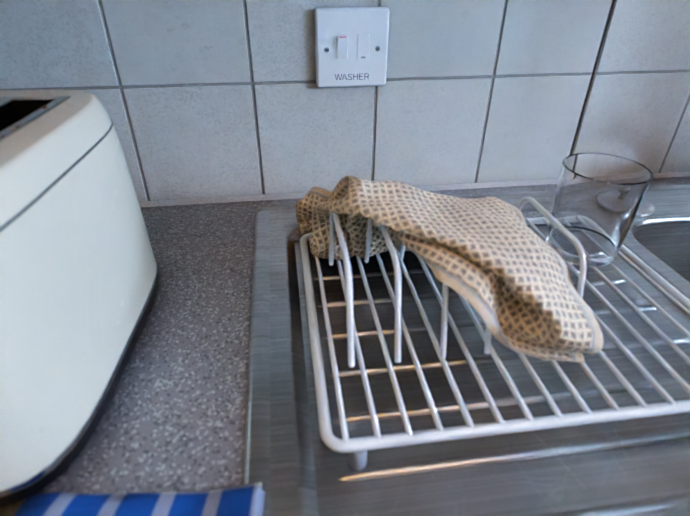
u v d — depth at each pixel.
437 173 0.662
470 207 0.393
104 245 0.347
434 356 0.401
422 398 0.364
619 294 0.432
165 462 0.313
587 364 0.394
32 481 0.282
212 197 0.635
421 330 0.428
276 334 0.414
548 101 0.625
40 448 0.279
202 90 0.560
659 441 0.331
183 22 0.519
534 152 0.664
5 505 0.289
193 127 0.582
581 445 0.326
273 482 0.299
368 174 0.648
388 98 0.595
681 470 0.314
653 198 0.644
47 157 0.286
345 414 0.349
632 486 0.304
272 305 0.448
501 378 0.381
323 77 0.562
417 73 0.582
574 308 0.339
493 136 0.642
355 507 0.292
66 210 0.298
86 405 0.314
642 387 0.371
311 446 0.327
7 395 0.254
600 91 0.627
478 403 0.356
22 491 0.281
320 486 0.304
